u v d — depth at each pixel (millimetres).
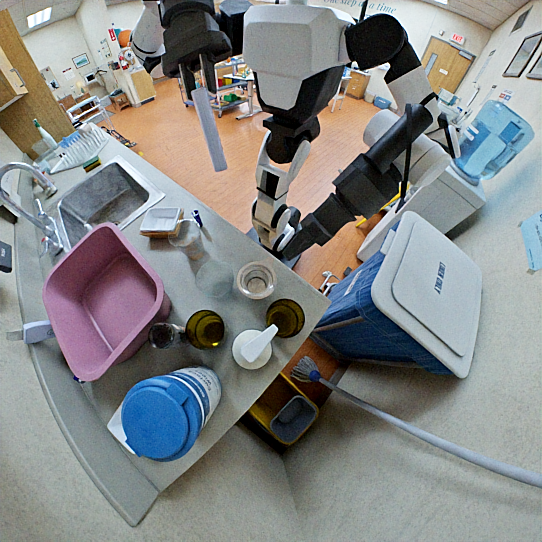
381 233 1141
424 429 324
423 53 2150
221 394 317
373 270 507
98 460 189
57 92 2713
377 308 413
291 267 1264
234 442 632
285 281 447
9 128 583
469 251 602
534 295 228
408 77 224
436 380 412
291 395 1024
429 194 732
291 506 396
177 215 478
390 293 405
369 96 3680
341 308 667
